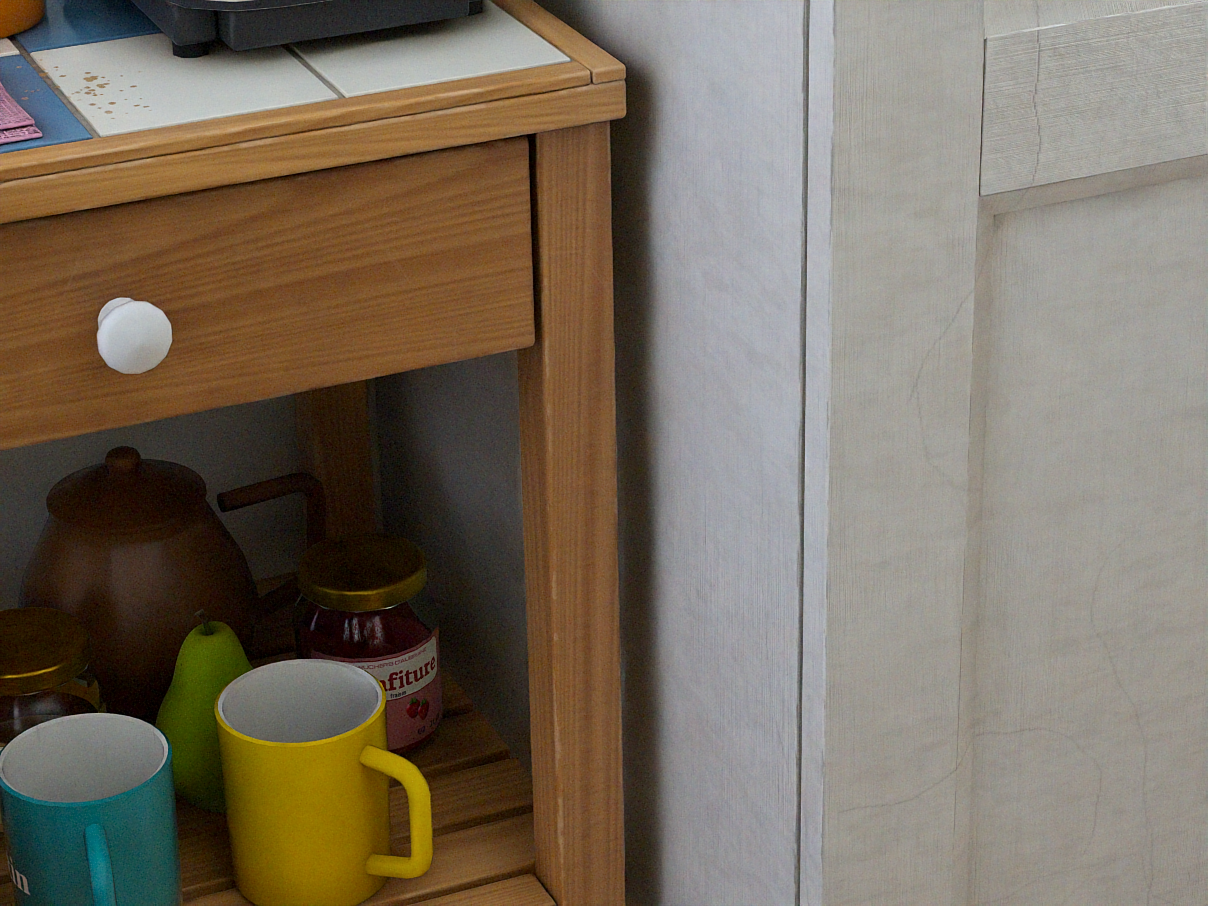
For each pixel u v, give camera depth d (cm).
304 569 150.1
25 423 119.8
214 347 121.9
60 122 118.6
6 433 119.7
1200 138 118.6
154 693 152.7
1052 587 125.4
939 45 111.8
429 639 151.0
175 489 153.2
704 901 138.7
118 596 150.9
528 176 124.7
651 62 125.3
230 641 145.5
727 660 130.5
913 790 126.1
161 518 151.3
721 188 121.3
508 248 125.7
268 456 170.0
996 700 126.9
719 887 136.6
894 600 121.6
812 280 115.4
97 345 119.8
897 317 116.0
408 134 120.8
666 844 141.8
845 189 112.6
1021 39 113.2
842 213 113.0
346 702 143.2
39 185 115.2
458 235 124.5
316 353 123.9
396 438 168.9
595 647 135.7
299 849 138.5
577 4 131.6
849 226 113.4
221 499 157.3
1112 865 133.4
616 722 137.9
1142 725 130.7
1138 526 126.0
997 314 119.0
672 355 129.4
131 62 125.1
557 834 139.4
